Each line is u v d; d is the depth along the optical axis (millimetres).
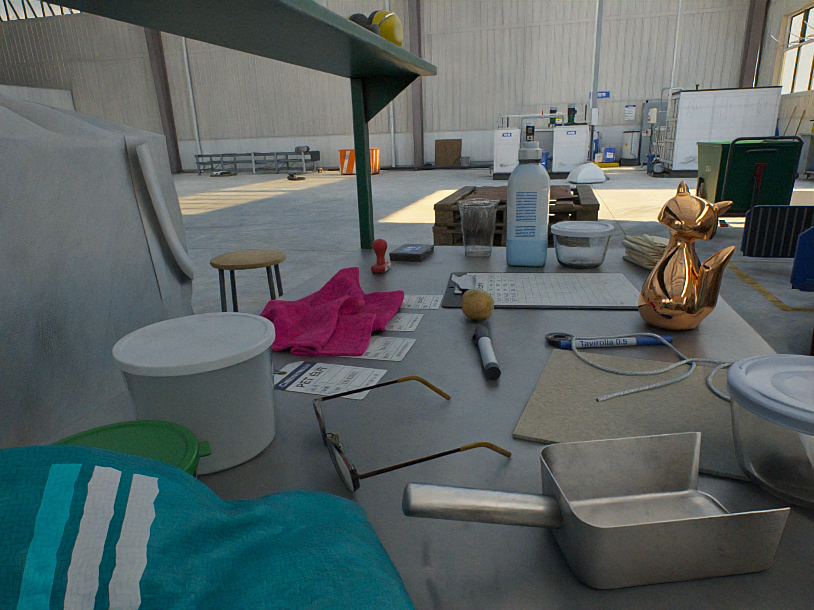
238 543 294
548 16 16416
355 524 324
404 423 537
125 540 254
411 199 9904
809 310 3388
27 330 1056
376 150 16527
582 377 614
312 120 19148
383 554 309
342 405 578
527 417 532
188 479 311
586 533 321
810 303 3519
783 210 4299
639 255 1116
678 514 397
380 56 930
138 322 1351
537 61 16868
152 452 362
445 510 340
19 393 1049
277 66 18873
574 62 16631
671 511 400
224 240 6449
